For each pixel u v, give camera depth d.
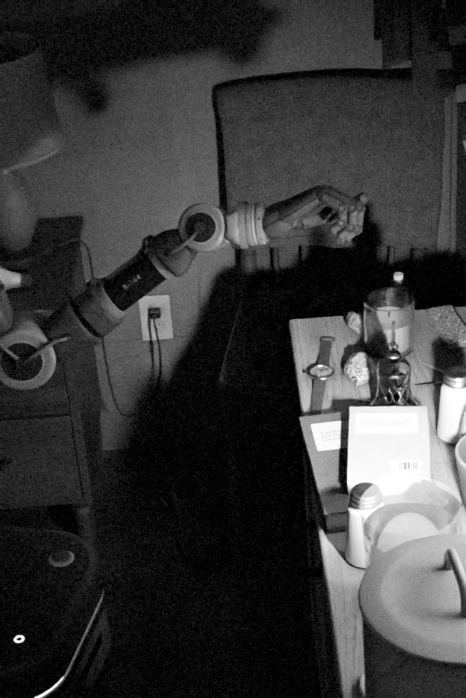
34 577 2.581
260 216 1.962
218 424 3.321
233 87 2.841
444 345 2.263
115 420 3.305
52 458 2.852
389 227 2.923
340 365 2.231
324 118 2.828
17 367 2.003
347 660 1.664
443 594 1.369
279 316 2.815
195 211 1.970
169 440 3.340
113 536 3.061
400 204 2.898
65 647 2.456
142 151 2.958
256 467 3.246
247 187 2.896
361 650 1.677
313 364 2.239
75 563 2.608
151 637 2.778
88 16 2.804
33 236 2.896
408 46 2.634
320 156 2.864
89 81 2.874
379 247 3.014
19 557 2.634
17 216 2.775
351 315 2.301
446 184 3.023
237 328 2.886
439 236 3.087
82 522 2.953
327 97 2.817
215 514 3.105
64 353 2.027
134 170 2.979
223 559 2.961
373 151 2.853
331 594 1.766
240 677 2.667
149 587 2.908
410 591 1.376
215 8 2.806
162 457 3.305
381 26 2.838
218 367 3.240
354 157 2.852
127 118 2.918
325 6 2.812
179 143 2.951
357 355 2.190
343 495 1.883
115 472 3.266
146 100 2.900
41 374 2.022
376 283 3.014
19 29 2.813
